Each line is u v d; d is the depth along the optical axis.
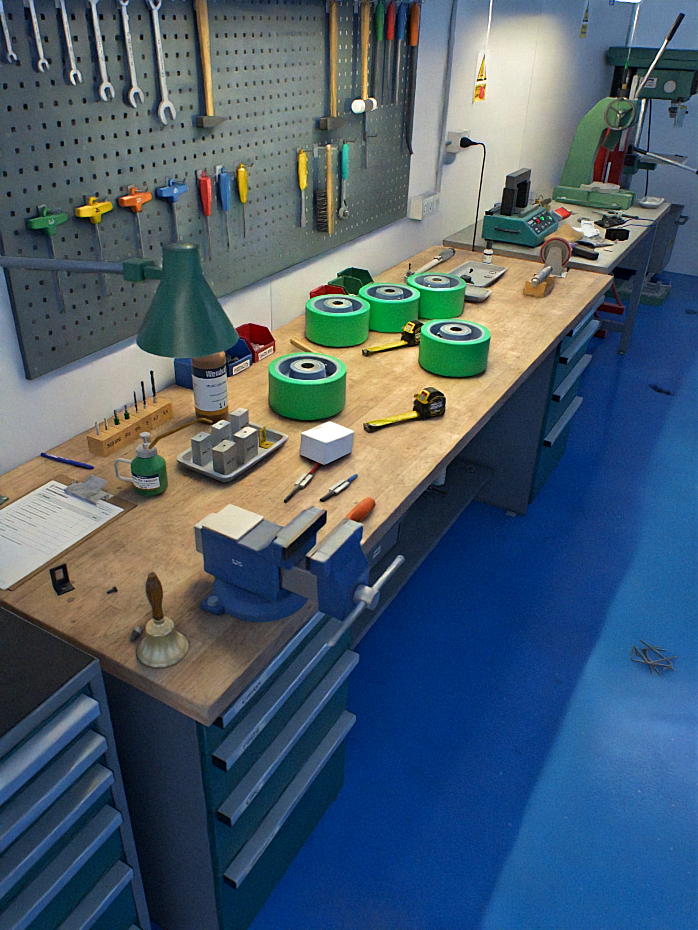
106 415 1.931
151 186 1.822
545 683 2.377
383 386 2.113
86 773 1.135
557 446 3.274
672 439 3.771
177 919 1.642
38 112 1.503
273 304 2.450
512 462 3.076
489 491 3.196
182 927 1.648
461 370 2.156
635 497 3.308
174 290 1.085
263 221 2.251
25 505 1.566
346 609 1.226
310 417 1.913
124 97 1.676
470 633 2.559
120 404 1.964
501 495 3.174
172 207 1.904
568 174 4.211
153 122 1.770
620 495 3.319
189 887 1.532
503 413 2.998
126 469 1.704
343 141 2.485
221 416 1.887
